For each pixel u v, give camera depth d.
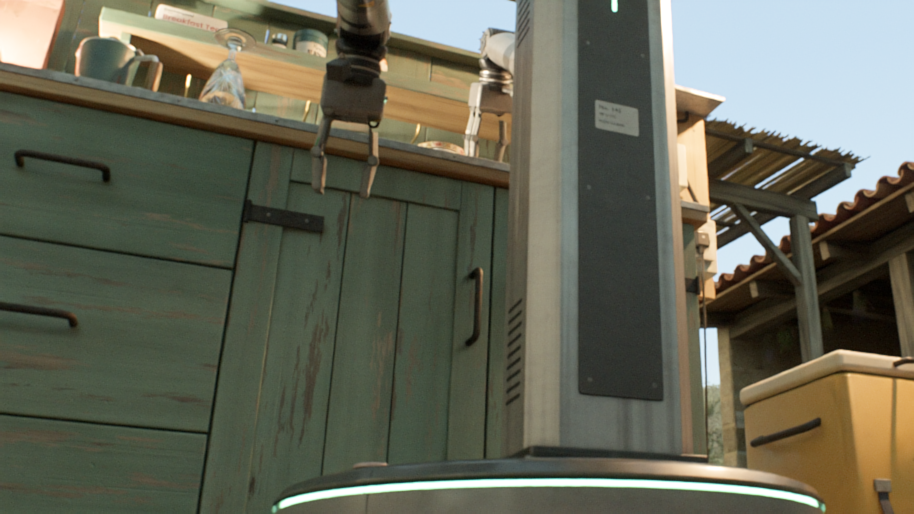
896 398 1.876
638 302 0.828
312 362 1.280
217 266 1.269
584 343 0.791
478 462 0.671
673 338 0.830
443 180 1.477
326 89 1.224
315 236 1.352
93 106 1.275
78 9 1.857
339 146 1.404
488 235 1.474
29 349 1.121
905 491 1.794
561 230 0.828
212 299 1.246
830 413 1.844
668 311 0.840
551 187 0.850
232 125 1.341
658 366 0.810
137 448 1.134
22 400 1.096
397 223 1.419
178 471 1.145
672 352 0.824
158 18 1.819
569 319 0.796
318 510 0.710
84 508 1.082
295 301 1.302
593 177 0.862
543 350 0.787
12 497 1.052
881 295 8.112
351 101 1.229
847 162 5.188
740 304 8.216
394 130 2.076
